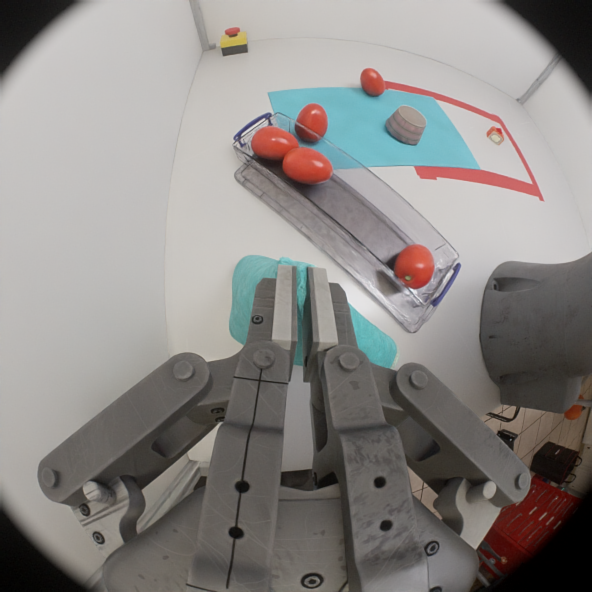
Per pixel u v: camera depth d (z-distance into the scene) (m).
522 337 0.225
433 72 0.414
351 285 0.317
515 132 0.392
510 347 0.246
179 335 0.306
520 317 0.232
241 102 0.369
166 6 0.154
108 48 0.102
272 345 0.060
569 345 0.140
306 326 0.081
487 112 0.396
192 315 0.310
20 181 0.071
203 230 0.328
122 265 0.215
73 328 0.135
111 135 0.170
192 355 0.055
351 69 0.394
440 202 0.338
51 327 0.110
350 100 0.369
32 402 0.075
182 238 0.326
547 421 0.942
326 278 0.084
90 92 0.112
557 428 0.914
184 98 0.360
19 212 0.076
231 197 0.335
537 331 0.198
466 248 0.327
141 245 0.257
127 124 0.194
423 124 0.306
